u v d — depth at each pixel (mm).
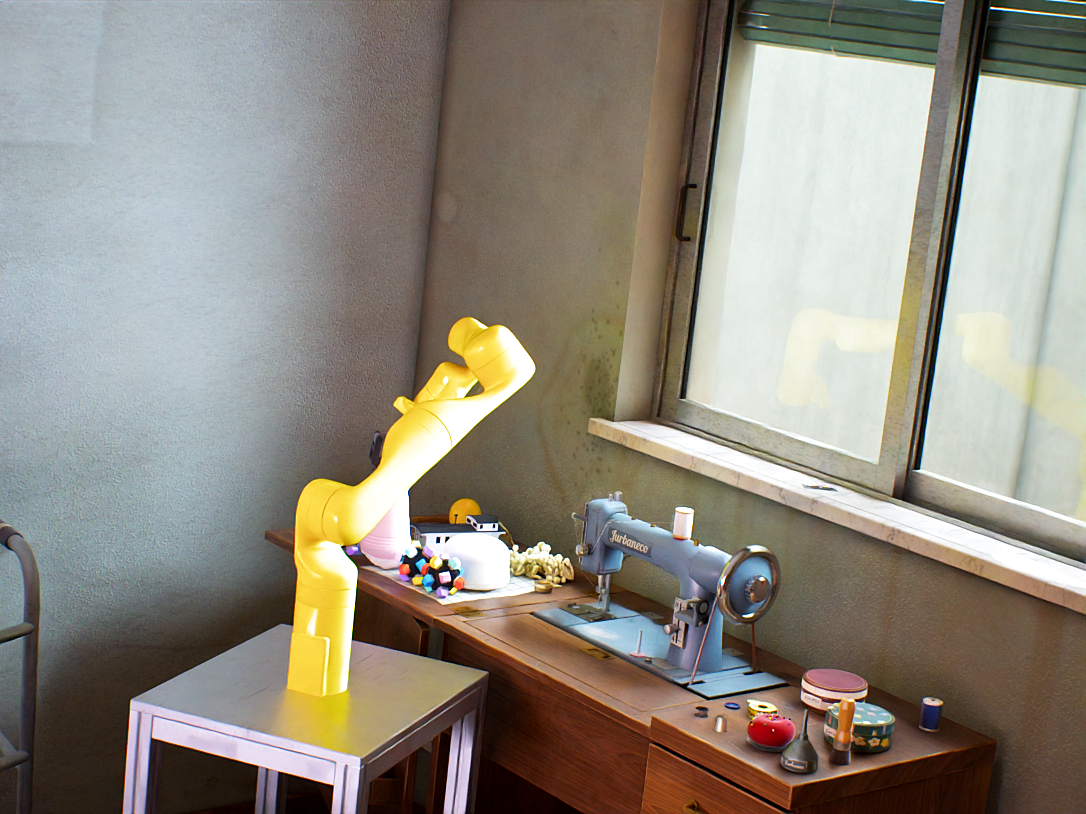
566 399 4160
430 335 4501
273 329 4304
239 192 4181
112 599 4215
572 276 4127
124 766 4323
